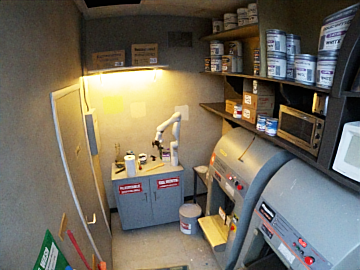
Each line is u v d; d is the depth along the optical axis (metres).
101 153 2.632
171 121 2.272
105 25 2.053
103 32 2.082
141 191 2.469
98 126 2.494
